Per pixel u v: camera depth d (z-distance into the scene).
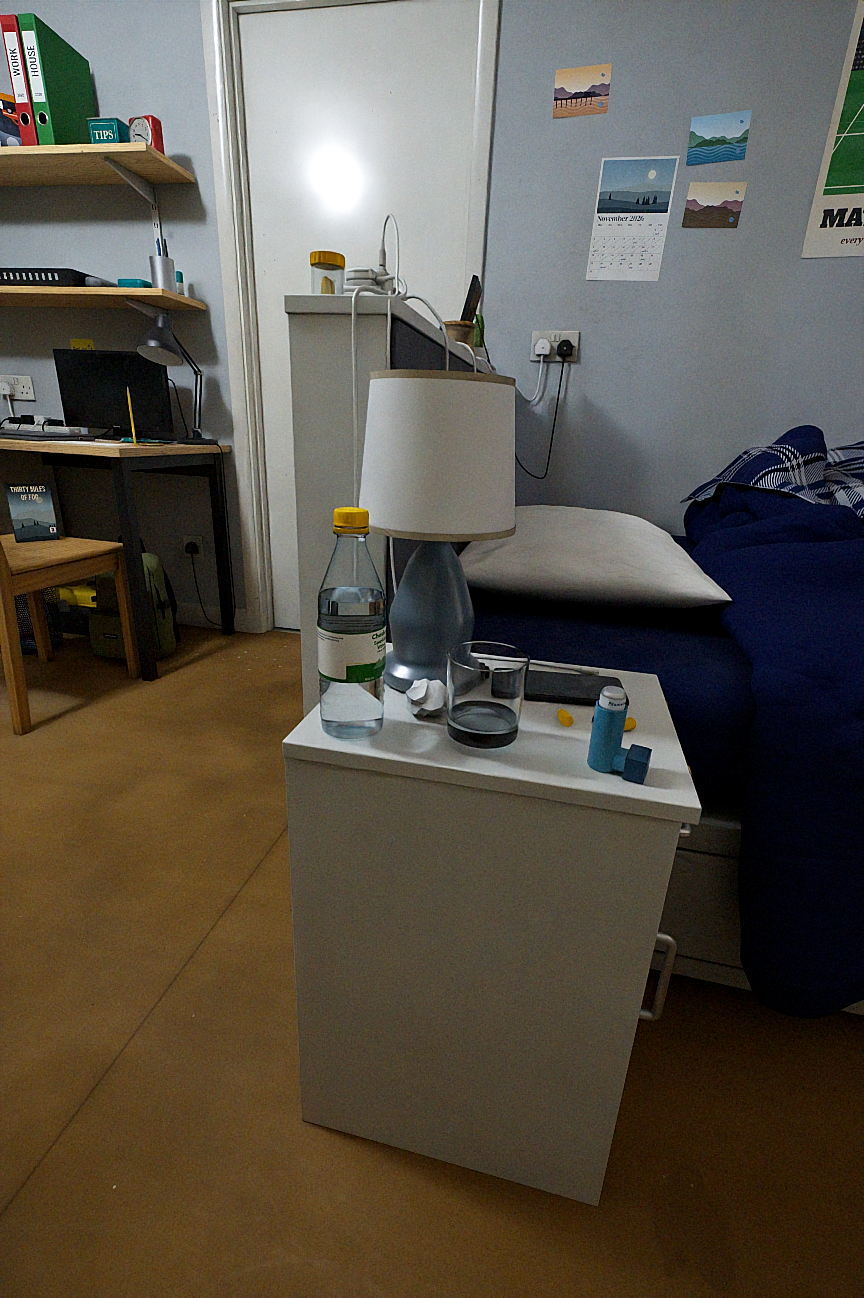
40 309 2.227
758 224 1.686
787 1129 0.783
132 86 1.916
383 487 0.589
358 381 0.744
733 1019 0.924
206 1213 0.674
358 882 0.611
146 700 1.853
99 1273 0.627
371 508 0.607
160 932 1.028
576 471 2.004
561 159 1.734
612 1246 0.663
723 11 1.561
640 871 0.533
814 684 0.732
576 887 0.554
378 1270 0.636
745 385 1.818
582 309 1.845
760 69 1.582
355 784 0.571
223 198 1.951
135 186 1.915
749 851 0.766
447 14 1.740
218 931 1.035
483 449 0.572
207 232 2.009
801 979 0.730
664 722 0.641
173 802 1.372
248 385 2.156
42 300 2.076
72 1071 0.810
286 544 2.403
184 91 1.888
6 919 1.043
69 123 1.841
